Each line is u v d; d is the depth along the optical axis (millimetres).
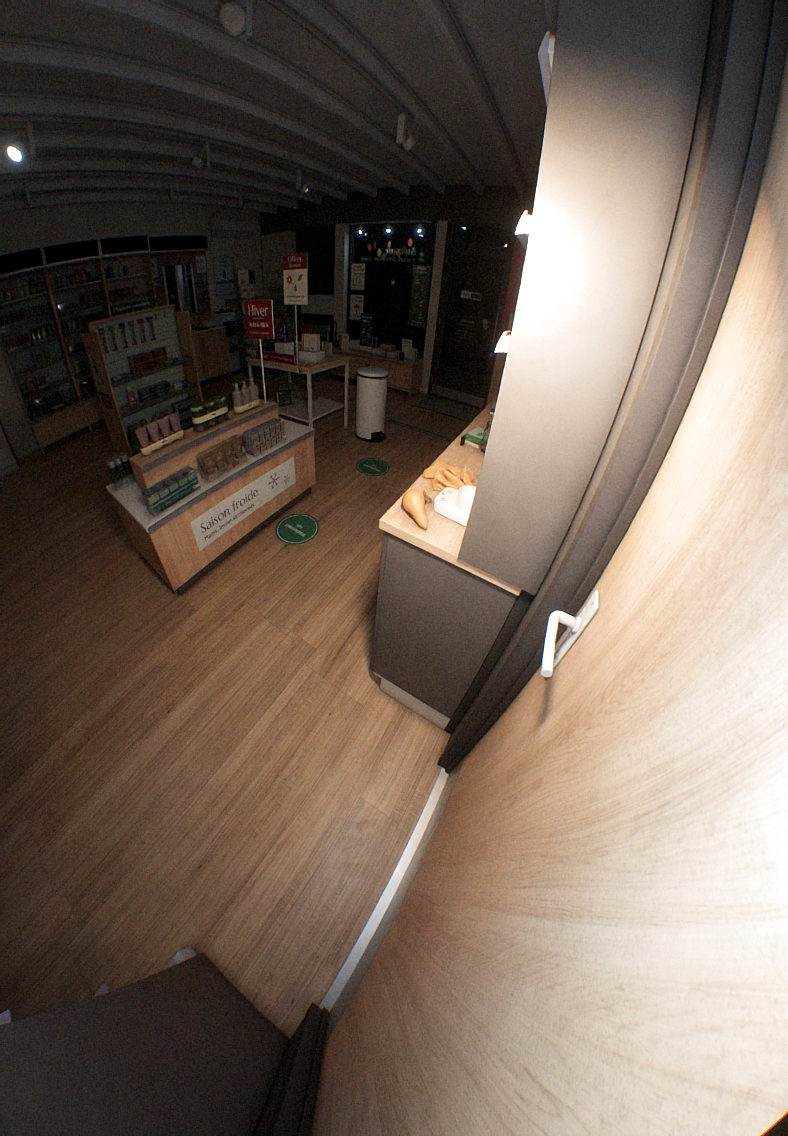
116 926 607
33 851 673
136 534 1660
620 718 247
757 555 136
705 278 214
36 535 2005
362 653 1585
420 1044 184
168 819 926
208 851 876
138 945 587
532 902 215
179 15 589
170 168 2238
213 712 1282
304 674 1475
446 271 3886
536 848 271
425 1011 228
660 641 231
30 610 1487
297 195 3744
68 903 600
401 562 941
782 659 96
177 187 2740
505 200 2985
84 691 1221
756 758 90
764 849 62
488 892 308
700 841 99
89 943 535
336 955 685
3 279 2030
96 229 2760
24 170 1200
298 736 1254
